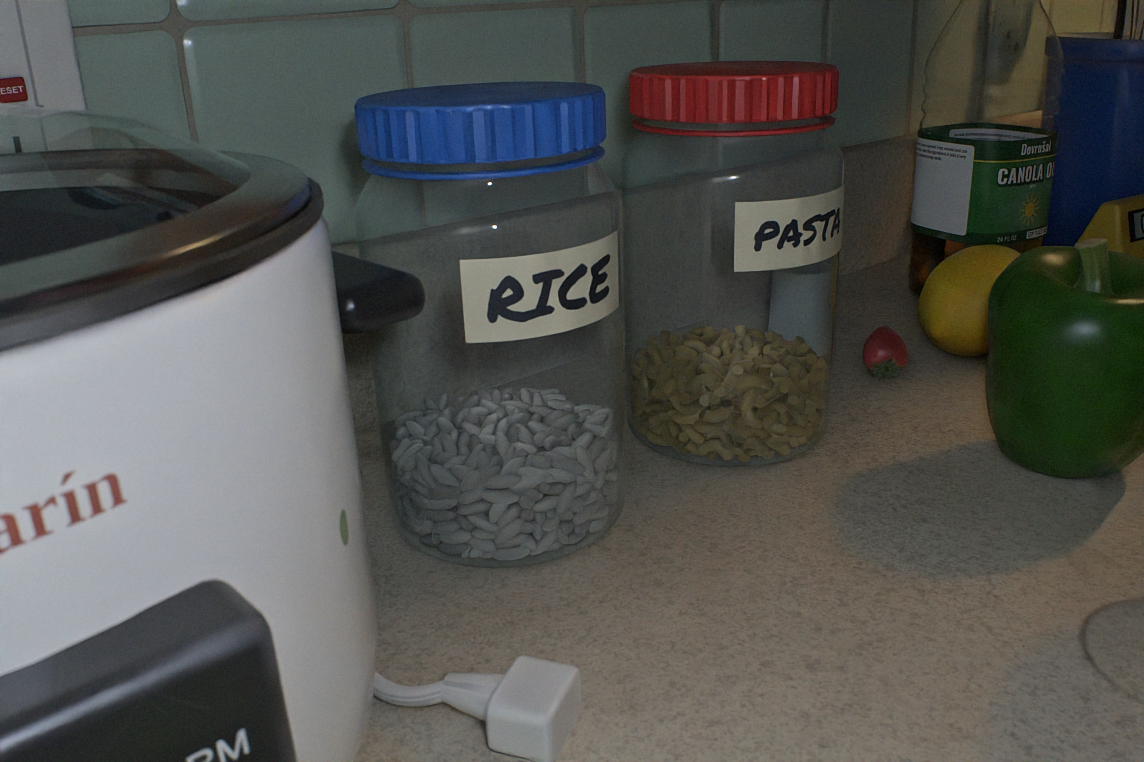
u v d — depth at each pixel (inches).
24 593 5.96
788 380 16.71
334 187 18.02
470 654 12.34
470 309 12.52
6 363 5.65
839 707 11.13
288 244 7.71
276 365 7.54
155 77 15.52
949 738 10.57
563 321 12.90
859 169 26.90
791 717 11.02
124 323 6.23
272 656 6.65
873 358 20.02
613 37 21.22
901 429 18.07
